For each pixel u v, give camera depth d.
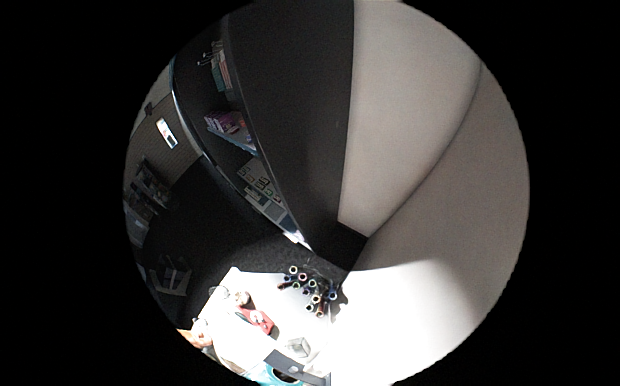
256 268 1.248
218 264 1.216
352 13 0.142
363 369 0.087
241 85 0.129
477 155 0.157
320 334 0.377
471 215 0.142
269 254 1.355
